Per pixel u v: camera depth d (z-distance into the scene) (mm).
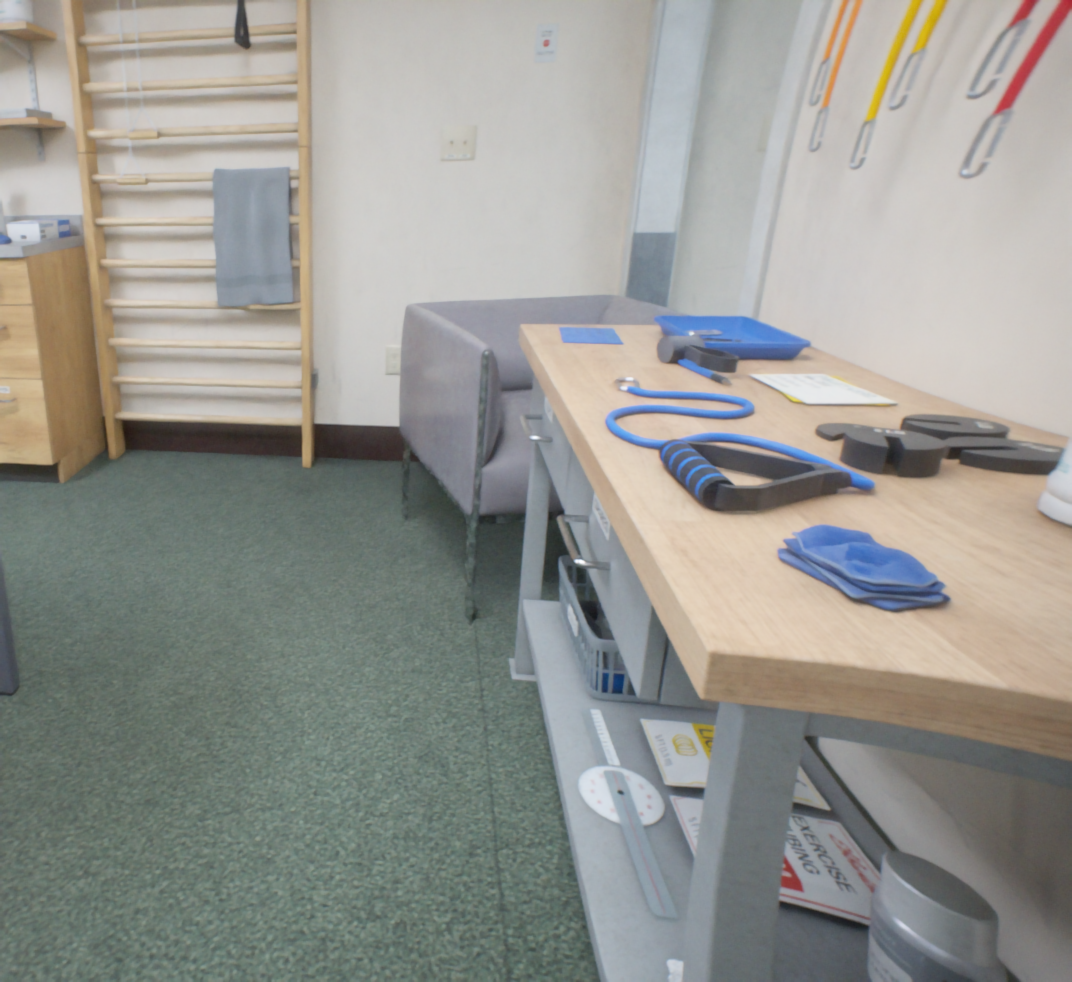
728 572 601
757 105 2529
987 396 974
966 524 679
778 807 566
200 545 2446
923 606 555
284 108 2789
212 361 3147
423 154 2754
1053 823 936
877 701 496
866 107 1255
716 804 592
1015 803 968
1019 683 484
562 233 2754
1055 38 987
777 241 1504
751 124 2547
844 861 1052
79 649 1922
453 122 2703
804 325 1384
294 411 3152
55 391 2886
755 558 621
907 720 497
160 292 3094
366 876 1286
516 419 2033
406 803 1432
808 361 1240
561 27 2554
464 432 1883
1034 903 976
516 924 1202
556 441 1256
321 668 1823
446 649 1887
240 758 1550
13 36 2765
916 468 772
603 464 826
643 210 2522
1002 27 1051
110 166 2969
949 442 827
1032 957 996
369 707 1688
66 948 1180
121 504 2774
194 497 2819
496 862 1307
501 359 2305
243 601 2117
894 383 1104
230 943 1180
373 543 2434
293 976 1131
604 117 2615
